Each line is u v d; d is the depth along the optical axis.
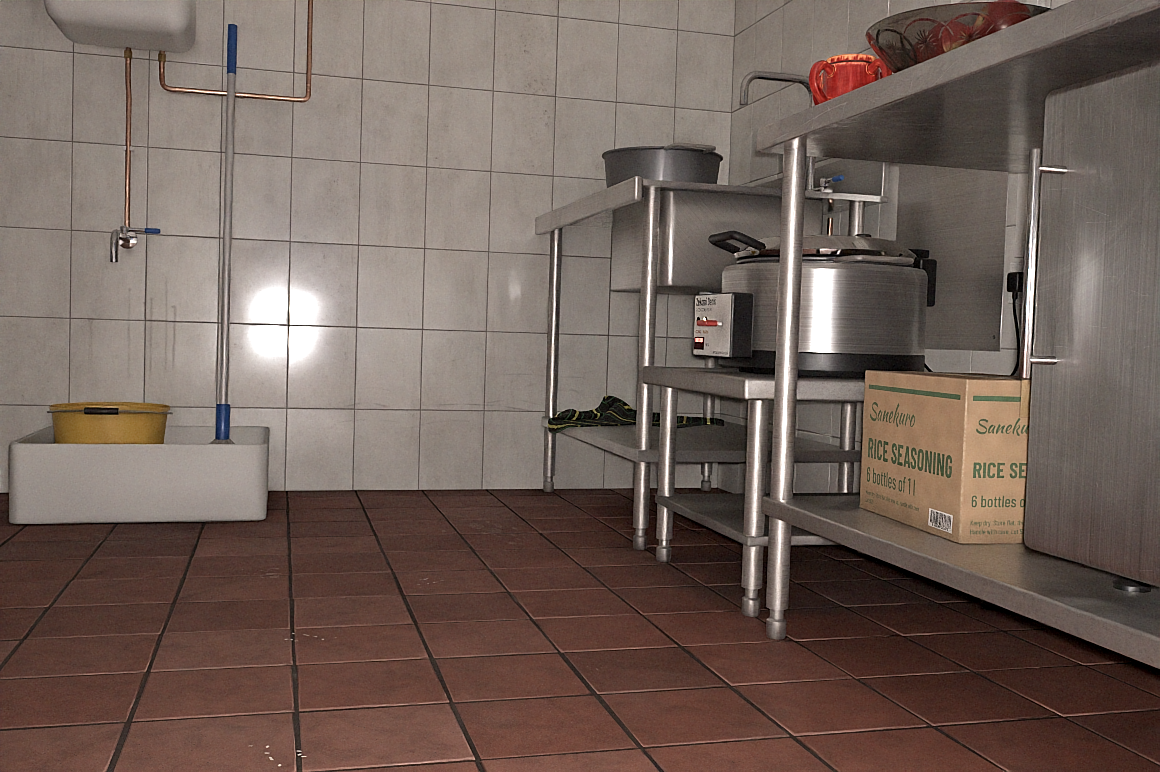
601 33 3.554
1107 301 1.138
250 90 3.276
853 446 2.749
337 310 3.374
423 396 3.457
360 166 3.373
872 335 2.108
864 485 1.777
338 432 3.393
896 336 2.131
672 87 3.627
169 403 3.257
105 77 3.168
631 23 3.578
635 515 2.614
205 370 3.280
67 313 3.172
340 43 3.338
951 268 2.447
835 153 1.875
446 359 3.471
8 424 3.145
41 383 3.162
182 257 3.247
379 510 3.066
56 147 3.143
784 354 1.848
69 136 3.150
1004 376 1.671
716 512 2.267
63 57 3.136
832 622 2.000
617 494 3.516
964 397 1.489
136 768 1.251
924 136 1.696
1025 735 1.449
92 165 3.170
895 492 1.675
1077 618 1.143
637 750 1.353
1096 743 1.428
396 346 3.427
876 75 1.752
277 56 3.291
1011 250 2.258
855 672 1.703
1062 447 1.199
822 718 1.488
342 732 1.383
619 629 1.905
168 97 3.216
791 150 1.835
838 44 2.981
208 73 3.242
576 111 3.544
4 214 3.115
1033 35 1.191
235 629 1.831
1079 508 1.172
